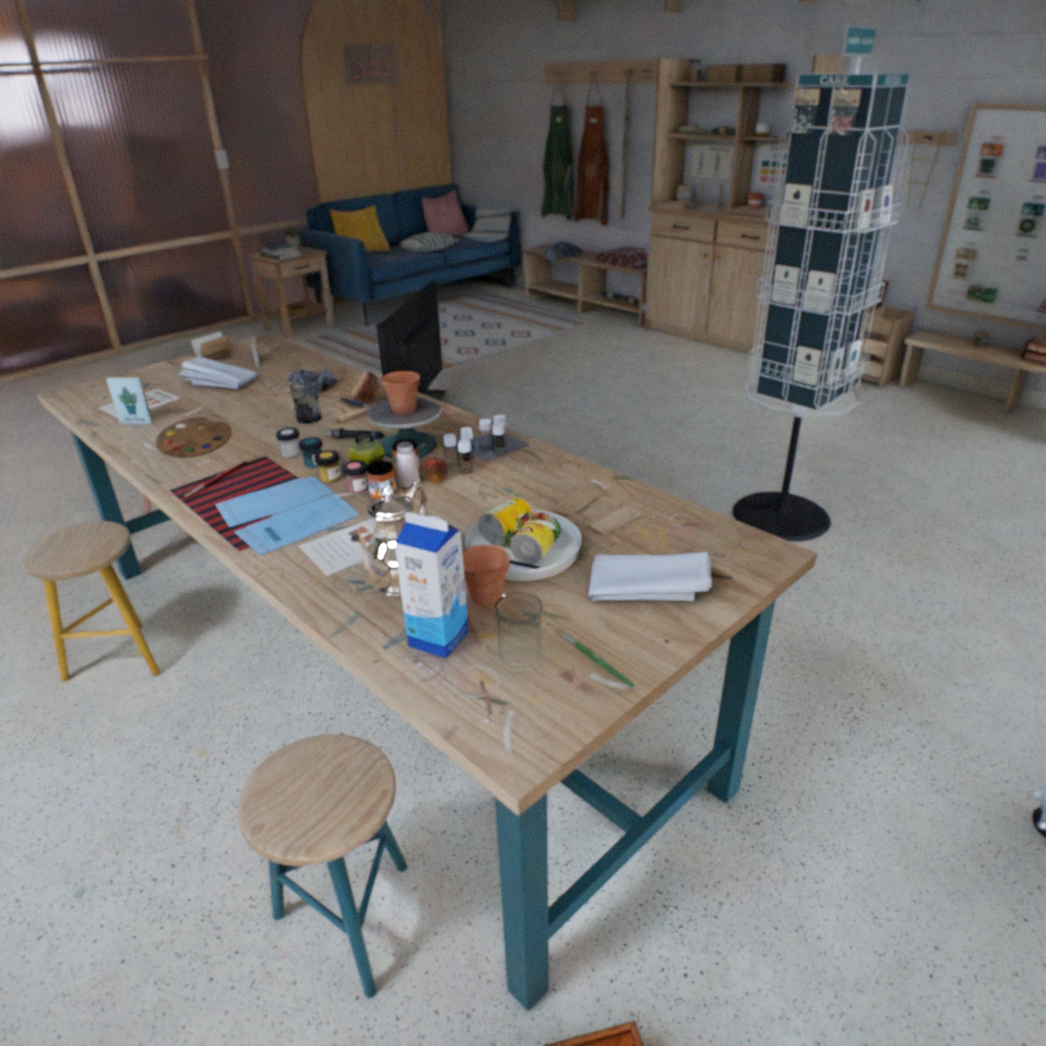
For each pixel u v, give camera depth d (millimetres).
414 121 6327
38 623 2710
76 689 2408
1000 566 2862
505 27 5791
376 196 6080
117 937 1693
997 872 1773
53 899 1775
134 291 7071
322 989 1590
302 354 2864
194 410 2410
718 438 3909
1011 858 1803
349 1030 1518
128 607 2350
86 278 6769
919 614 2627
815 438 3882
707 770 1813
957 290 4216
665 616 1446
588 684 1292
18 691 2404
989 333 4203
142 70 8369
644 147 5334
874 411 4166
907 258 4367
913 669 2390
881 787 2002
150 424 2322
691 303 5159
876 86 2236
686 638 1388
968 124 3862
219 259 5833
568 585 1540
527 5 5569
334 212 5773
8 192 4860
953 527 3111
